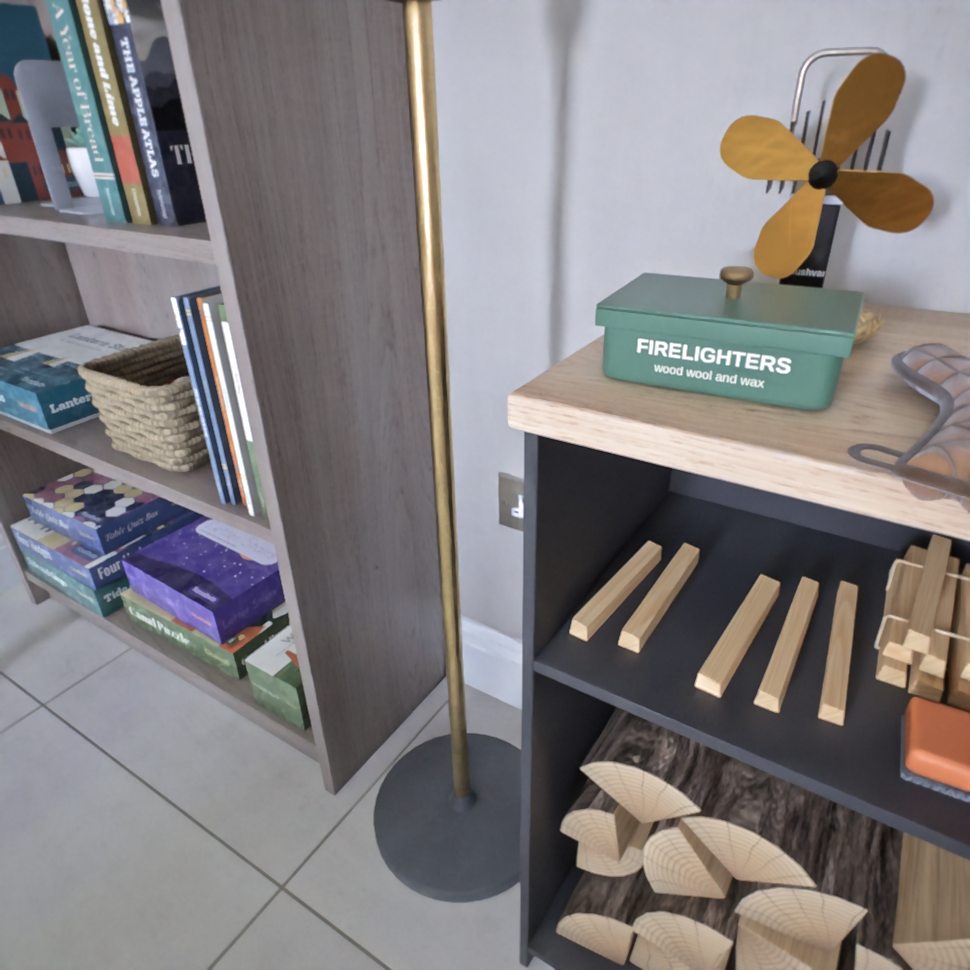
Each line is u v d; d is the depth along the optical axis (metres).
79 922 0.873
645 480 0.721
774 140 0.527
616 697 0.537
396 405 0.913
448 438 0.691
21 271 1.254
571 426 0.439
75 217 0.812
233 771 1.067
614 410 0.428
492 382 0.923
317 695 0.926
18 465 1.334
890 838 0.657
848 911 0.585
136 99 0.683
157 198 0.730
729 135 0.535
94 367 0.969
